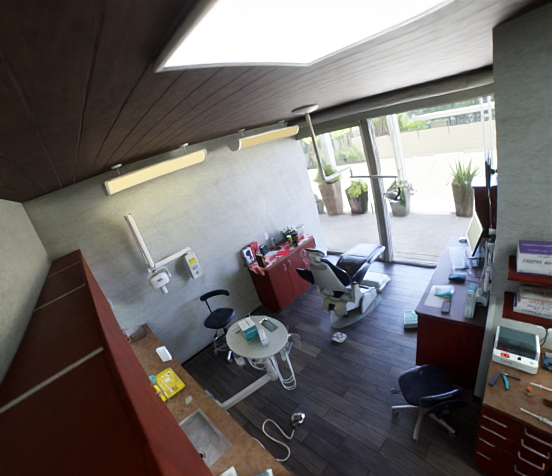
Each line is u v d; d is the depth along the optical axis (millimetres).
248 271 4079
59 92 499
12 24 288
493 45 949
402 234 5174
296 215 4740
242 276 4006
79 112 667
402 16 588
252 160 4014
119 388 487
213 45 539
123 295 2833
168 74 667
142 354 2419
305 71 1108
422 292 3361
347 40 723
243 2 387
